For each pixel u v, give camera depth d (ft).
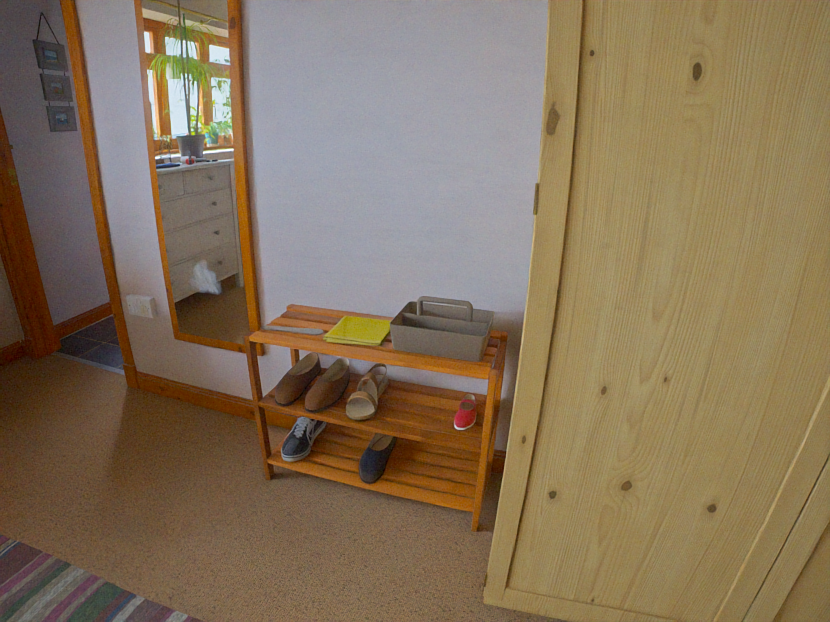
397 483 4.699
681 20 1.875
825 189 1.922
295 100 4.536
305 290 5.287
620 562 3.027
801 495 2.438
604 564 3.074
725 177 2.050
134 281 6.114
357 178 4.641
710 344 2.347
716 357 2.359
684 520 2.760
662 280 2.320
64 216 8.216
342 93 4.374
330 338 4.384
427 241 4.657
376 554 4.200
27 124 7.216
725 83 1.909
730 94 1.918
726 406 2.429
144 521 4.377
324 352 4.224
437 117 4.200
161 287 5.981
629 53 1.995
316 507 4.762
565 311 2.542
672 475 2.678
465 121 4.139
